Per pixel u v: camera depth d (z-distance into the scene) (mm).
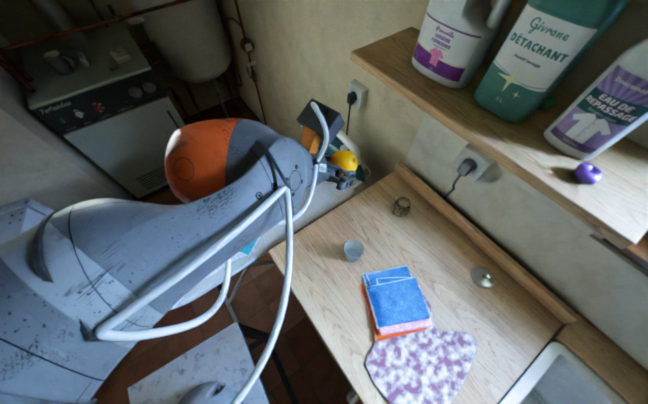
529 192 648
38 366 161
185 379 798
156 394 779
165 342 1491
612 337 659
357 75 980
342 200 961
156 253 211
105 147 1557
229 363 818
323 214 933
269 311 1571
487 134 468
